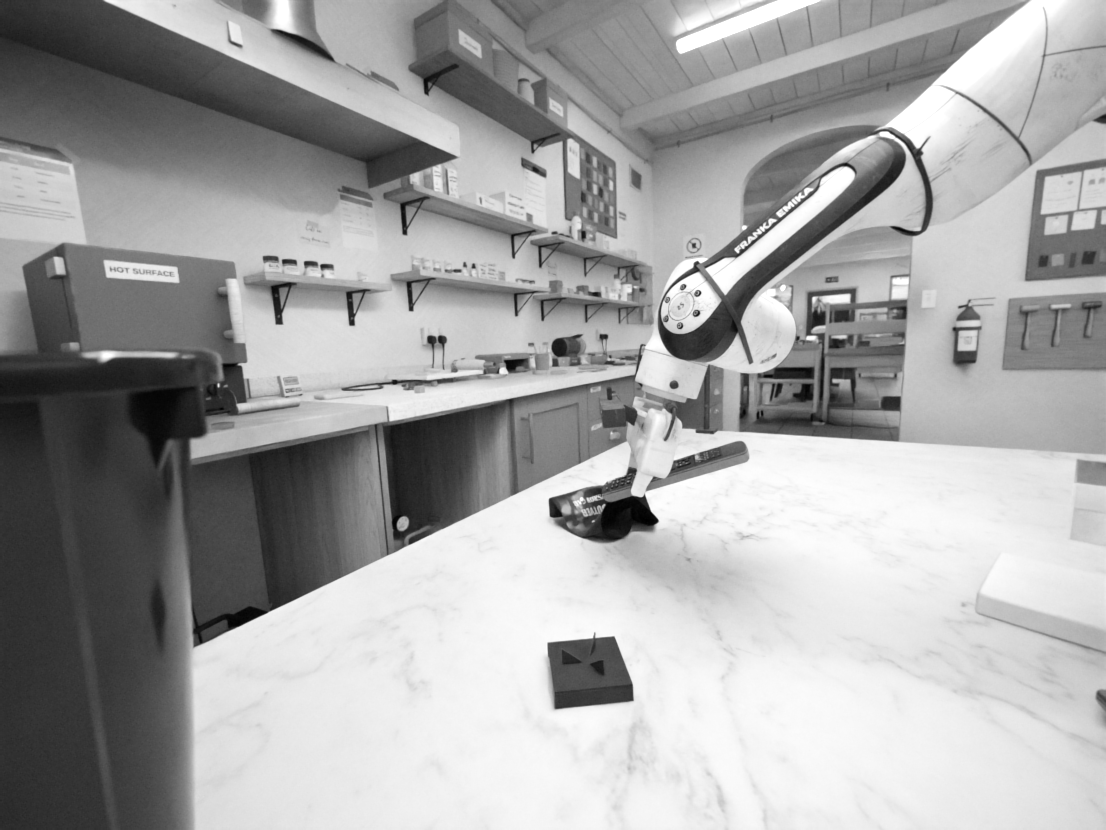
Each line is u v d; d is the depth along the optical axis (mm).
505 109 2199
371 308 1771
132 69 1119
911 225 438
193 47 1049
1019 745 358
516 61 2099
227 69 1134
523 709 413
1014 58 363
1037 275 2859
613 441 2162
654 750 366
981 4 2381
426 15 1808
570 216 2924
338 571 1245
